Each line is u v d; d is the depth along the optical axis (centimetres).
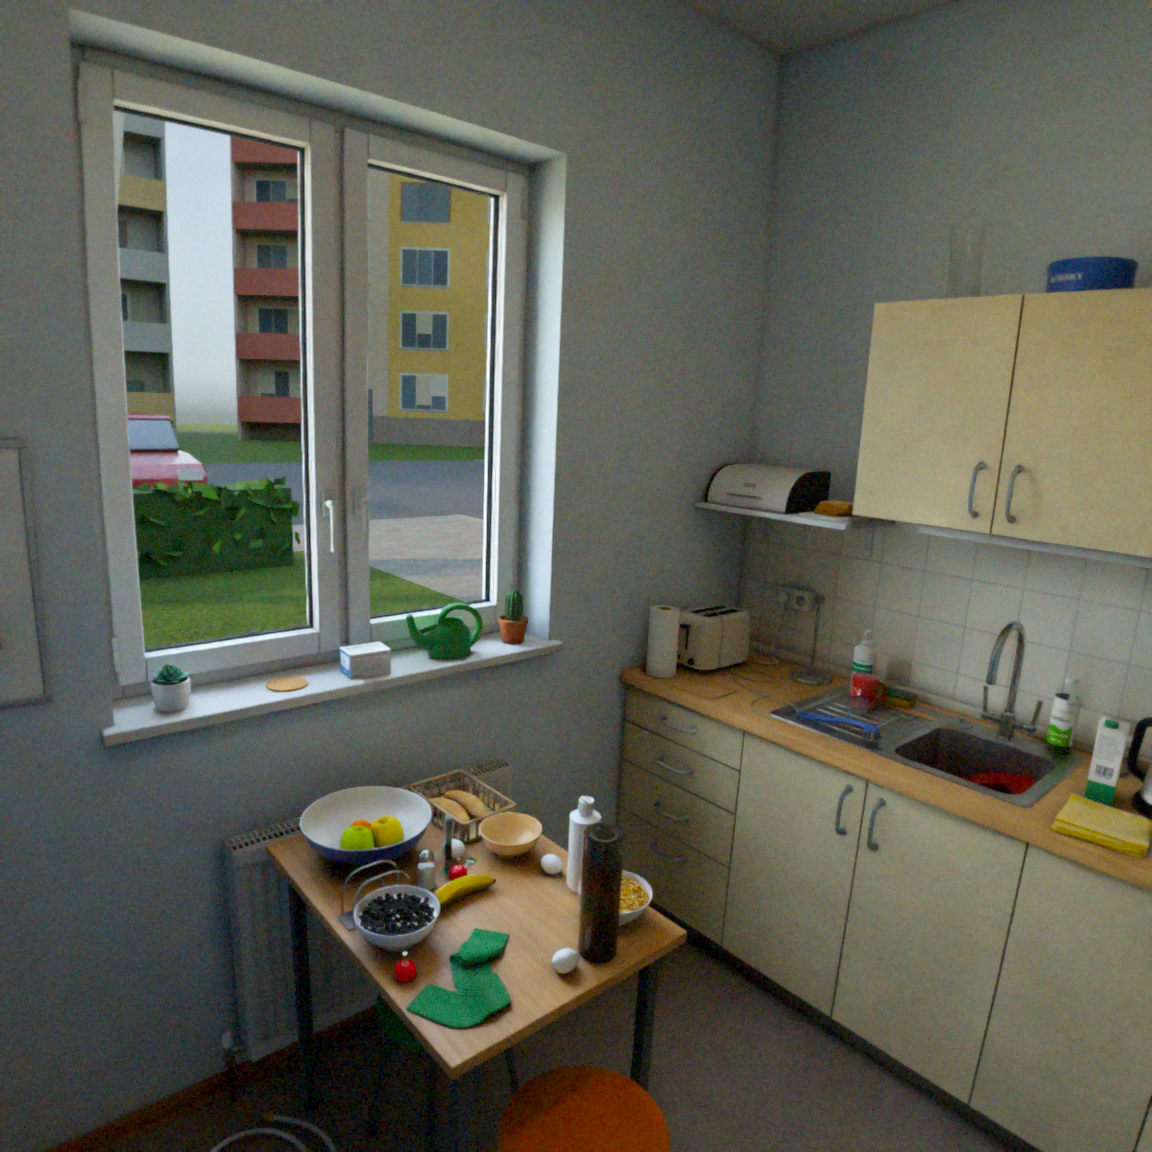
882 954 201.4
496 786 225.0
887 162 237.3
